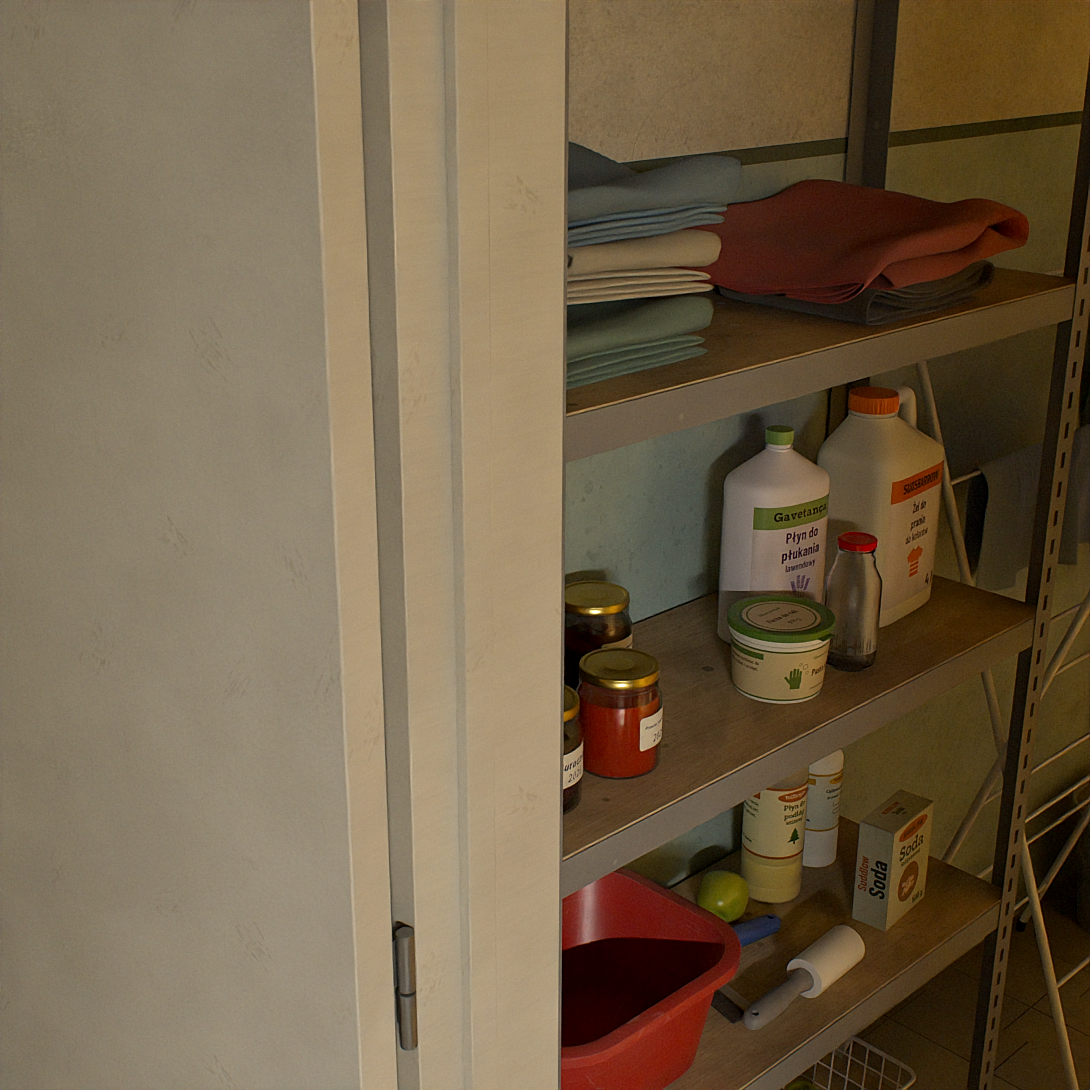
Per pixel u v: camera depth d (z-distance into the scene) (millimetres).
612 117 1708
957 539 2139
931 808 2078
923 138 2129
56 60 1028
